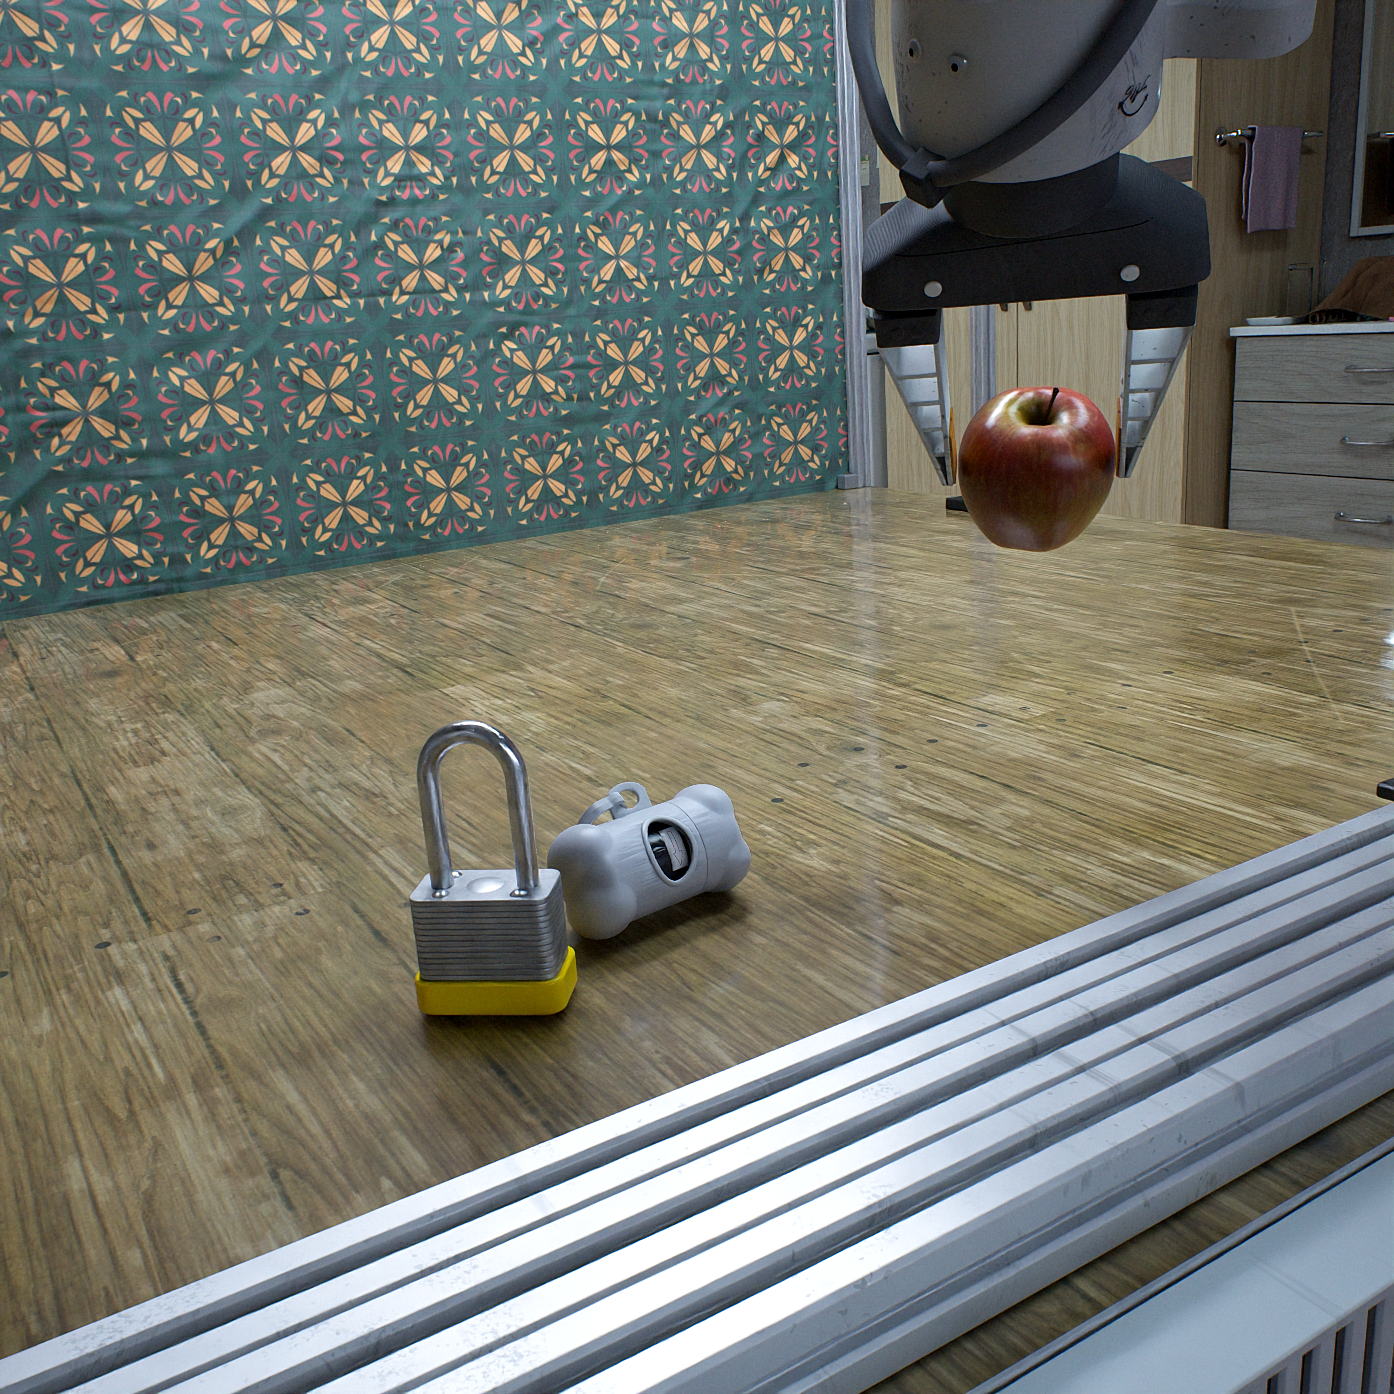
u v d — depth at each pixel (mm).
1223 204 3466
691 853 526
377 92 1303
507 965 460
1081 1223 327
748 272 1559
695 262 1520
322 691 910
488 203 1382
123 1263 356
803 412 1640
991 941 497
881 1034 386
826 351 1639
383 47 1297
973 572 1140
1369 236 3628
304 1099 427
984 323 1400
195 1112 424
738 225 1539
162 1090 438
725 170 1516
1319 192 3677
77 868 630
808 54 1540
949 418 500
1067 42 342
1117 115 363
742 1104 363
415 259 1356
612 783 692
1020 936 499
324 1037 463
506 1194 329
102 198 1200
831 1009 458
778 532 1405
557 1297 290
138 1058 458
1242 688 774
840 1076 364
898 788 657
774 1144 337
